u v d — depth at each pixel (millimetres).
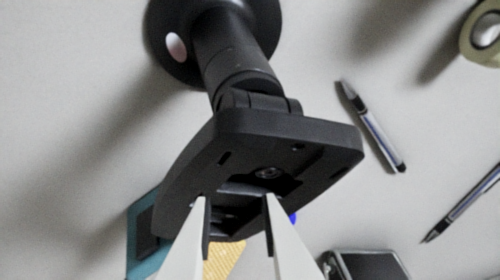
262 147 187
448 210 535
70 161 408
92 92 376
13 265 462
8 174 404
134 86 380
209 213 179
